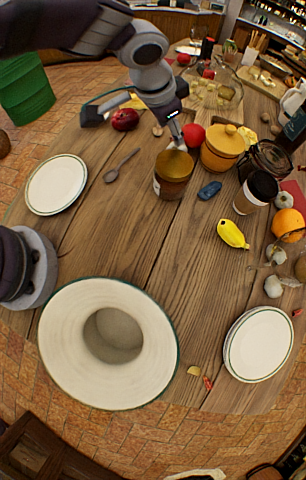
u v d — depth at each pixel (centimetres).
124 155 38.5
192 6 66.4
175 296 33.3
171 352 16.6
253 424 89.4
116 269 33.5
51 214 33.0
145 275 33.6
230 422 90.0
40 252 28.3
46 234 33.7
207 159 34.9
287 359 31.8
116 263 33.7
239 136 31.5
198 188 38.0
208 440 85.5
